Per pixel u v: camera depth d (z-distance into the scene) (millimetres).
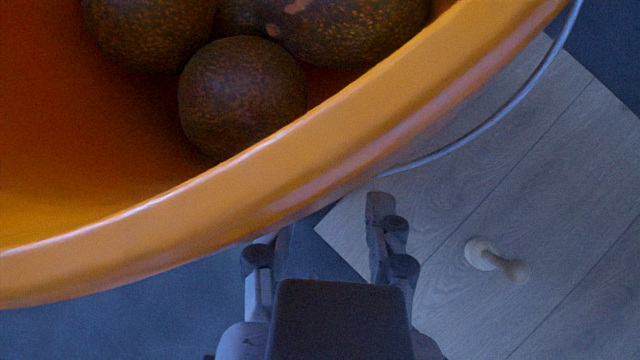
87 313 347
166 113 302
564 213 296
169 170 206
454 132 310
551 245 296
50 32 217
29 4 204
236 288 329
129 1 194
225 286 331
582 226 294
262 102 217
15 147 147
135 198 126
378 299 104
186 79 222
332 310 100
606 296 289
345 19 215
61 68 217
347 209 318
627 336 285
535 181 300
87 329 346
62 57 221
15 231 74
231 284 330
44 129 174
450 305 304
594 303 290
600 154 295
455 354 302
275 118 224
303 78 238
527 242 299
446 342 303
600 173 294
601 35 301
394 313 101
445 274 306
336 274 319
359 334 95
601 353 287
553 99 302
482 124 189
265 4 228
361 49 226
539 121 302
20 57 191
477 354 299
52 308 352
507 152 304
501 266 219
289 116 228
